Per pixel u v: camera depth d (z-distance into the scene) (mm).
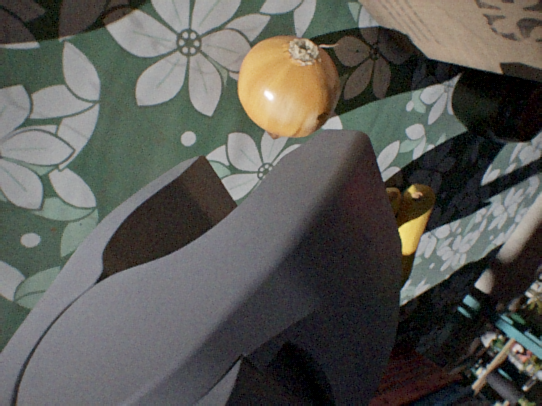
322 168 100
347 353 102
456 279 725
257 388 78
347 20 290
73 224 253
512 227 754
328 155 107
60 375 76
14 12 181
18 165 217
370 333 111
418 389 594
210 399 71
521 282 2897
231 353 72
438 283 680
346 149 107
